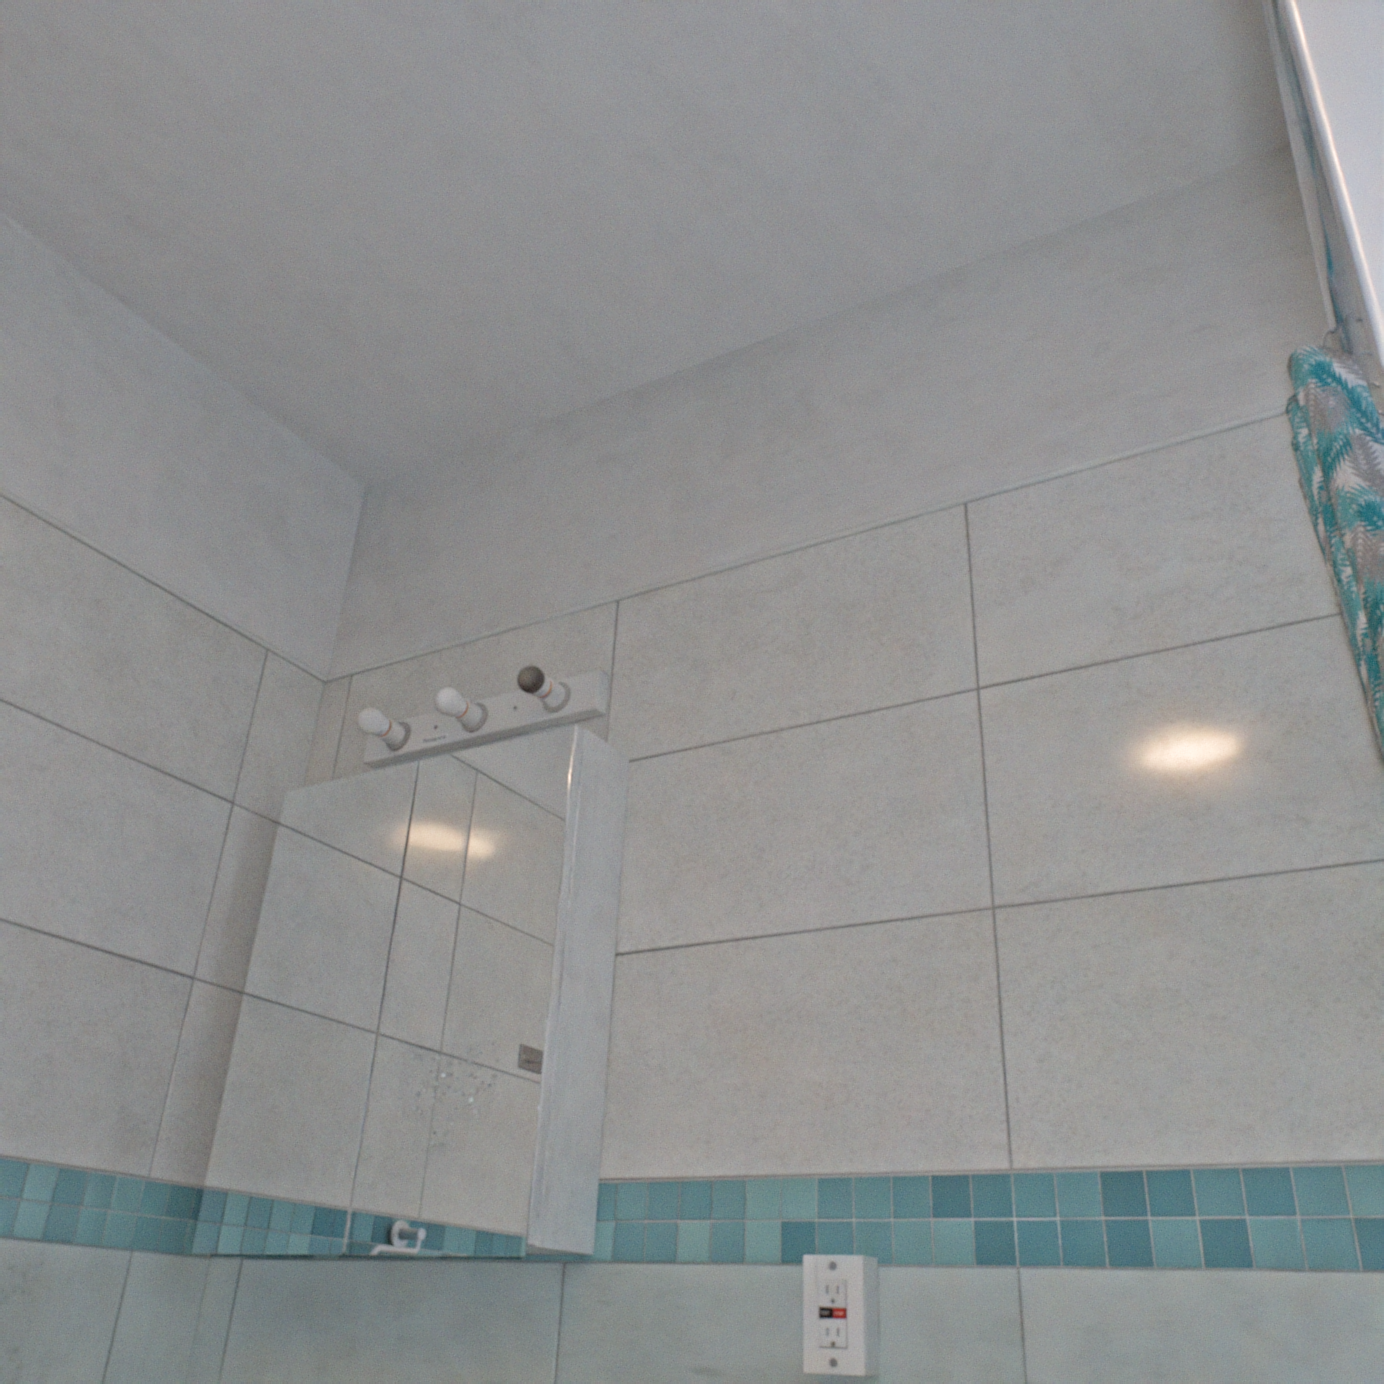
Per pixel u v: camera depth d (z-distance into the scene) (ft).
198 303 7.306
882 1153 4.937
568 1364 5.236
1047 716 5.358
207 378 7.776
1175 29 5.560
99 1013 6.220
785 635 6.262
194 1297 6.351
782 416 7.028
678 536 7.050
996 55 5.707
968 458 6.246
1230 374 5.692
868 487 6.496
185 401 7.588
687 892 5.918
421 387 7.871
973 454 6.241
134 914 6.498
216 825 7.055
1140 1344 4.225
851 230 6.629
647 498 7.309
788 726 6.022
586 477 7.663
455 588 7.857
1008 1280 4.518
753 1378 4.829
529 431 8.141
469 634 7.607
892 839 5.488
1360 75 1.198
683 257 6.842
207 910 6.889
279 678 7.678
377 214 6.669
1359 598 3.682
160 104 6.124
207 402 7.736
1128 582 5.426
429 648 7.598
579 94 5.977
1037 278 6.505
